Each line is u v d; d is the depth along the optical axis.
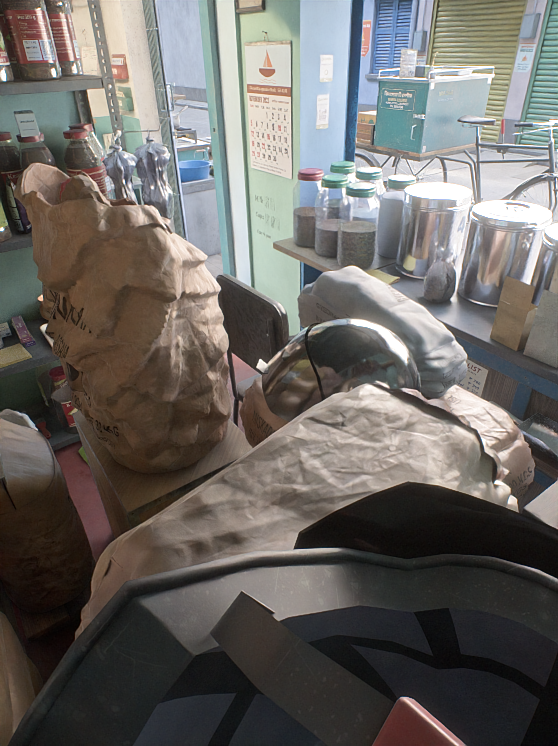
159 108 3.442
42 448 1.435
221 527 0.358
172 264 1.014
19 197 1.078
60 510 1.375
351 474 0.398
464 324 1.598
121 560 0.356
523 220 1.520
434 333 1.071
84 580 1.513
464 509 0.393
